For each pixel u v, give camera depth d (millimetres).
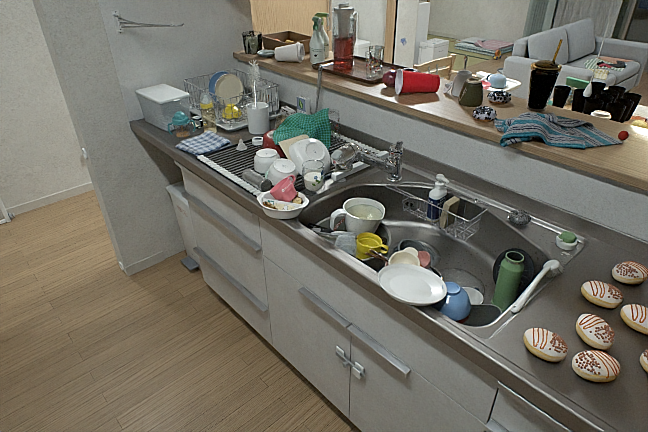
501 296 1341
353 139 2022
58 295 2438
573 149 1370
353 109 1965
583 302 1147
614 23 5901
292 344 1827
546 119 1490
